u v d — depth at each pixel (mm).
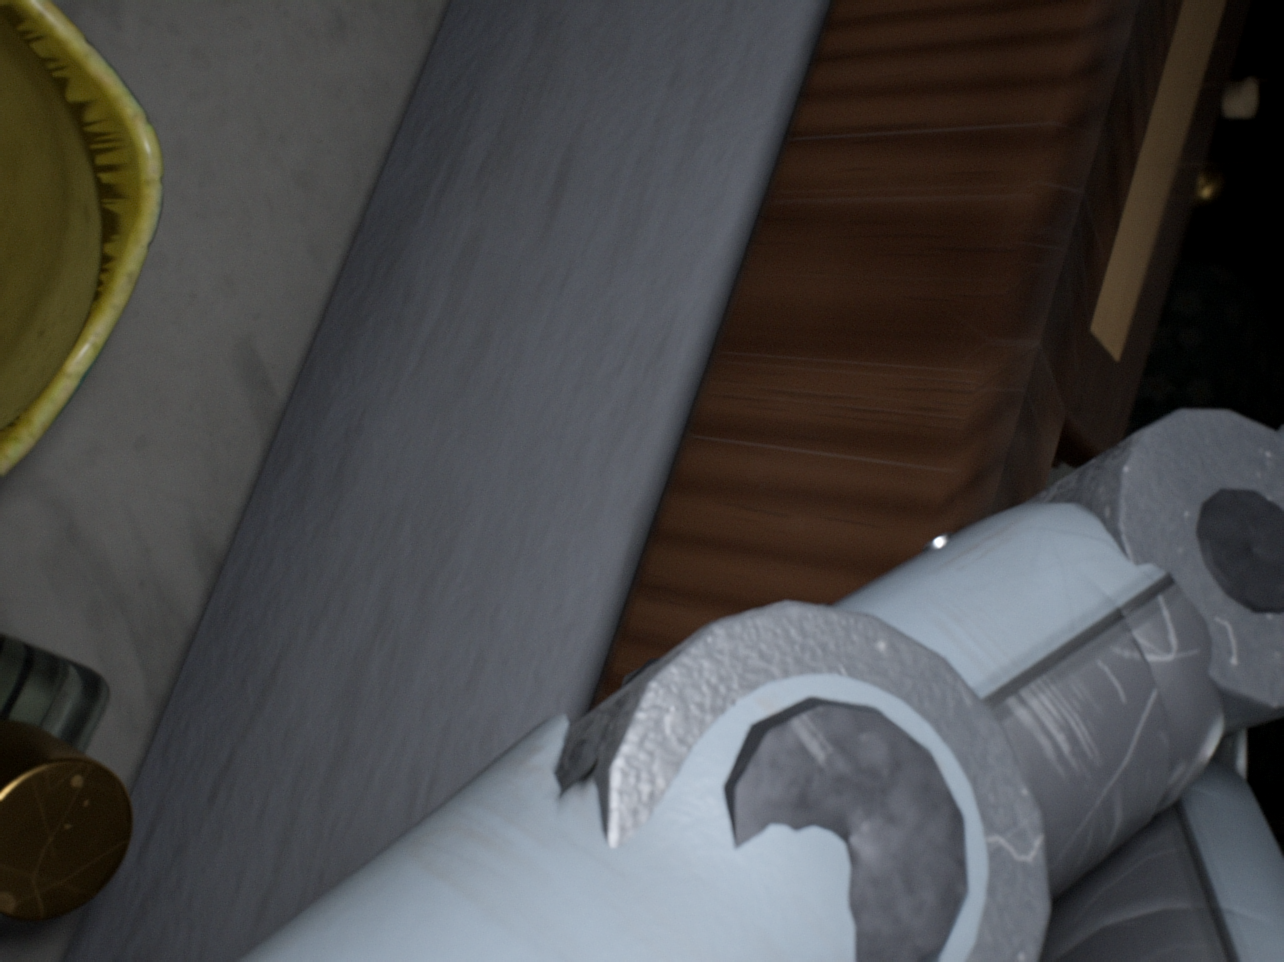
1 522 313
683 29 349
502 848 59
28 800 222
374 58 371
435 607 327
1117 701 72
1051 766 70
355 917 58
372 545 351
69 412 321
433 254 382
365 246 405
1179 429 82
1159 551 78
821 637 66
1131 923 76
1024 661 71
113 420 329
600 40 369
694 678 63
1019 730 69
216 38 337
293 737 343
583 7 380
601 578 297
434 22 384
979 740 67
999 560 77
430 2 382
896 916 60
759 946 57
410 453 355
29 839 222
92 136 219
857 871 61
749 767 61
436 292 374
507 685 303
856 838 62
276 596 369
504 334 349
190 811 358
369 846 311
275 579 372
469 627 317
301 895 320
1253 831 88
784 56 321
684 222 322
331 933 57
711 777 61
